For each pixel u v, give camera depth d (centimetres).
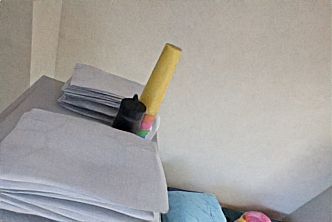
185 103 171.8
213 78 157.9
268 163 214.1
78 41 142.5
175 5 128.4
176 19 133.3
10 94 123.8
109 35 139.9
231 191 243.7
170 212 157.7
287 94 165.0
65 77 158.9
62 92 73.6
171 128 187.9
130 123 50.0
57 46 144.6
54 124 39.7
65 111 66.2
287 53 145.2
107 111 68.2
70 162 35.1
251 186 237.7
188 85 161.8
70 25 136.2
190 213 153.7
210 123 183.9
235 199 253.5
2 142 33.3
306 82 158.4
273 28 135.4
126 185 35.3
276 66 151.2
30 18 98.4
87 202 34.4
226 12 130.3
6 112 56.4
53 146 36.1
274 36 138.5
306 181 231.3
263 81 158.6
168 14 131.6
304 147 199.8
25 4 94.8
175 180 232.3
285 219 276.1
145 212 36.1
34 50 111.1
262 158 209.7
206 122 183.3
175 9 129.8
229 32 137.5
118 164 38.3
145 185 36.7
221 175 226.4
